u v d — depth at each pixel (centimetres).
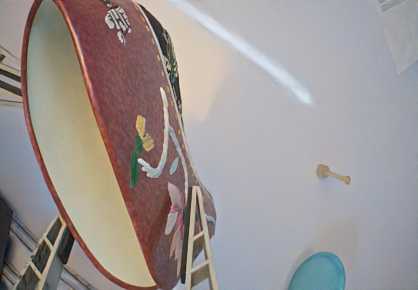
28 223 45.4
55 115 7.9
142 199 7.2
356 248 51.1
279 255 49.6
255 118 48.0
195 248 8.4
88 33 6.0
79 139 8.9
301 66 48.2
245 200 48.5
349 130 49.6
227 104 47.5
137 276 9.4
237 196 48.4
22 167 44.7
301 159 49.0
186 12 46.1
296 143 48.8
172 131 9.7
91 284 47.0
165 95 9.6
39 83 7.1
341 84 49.0
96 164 9.5
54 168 7.5
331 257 49.1
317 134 49.0
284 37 47.7
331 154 49.5
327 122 49.1
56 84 8.0
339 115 49.2
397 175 51.2
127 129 6.9
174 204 9.4
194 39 46.4
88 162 9.1
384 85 49.8
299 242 49.8
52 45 7.6
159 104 9.2
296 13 47.6
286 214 49.3
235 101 47.5
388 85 49.9
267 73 47.7
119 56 7.1
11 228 42.6
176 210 9.6
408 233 52.3
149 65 8.9
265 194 48.8
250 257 49.2
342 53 48.7
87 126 9.4
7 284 42.5
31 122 6.7
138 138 7.3
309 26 47.9
